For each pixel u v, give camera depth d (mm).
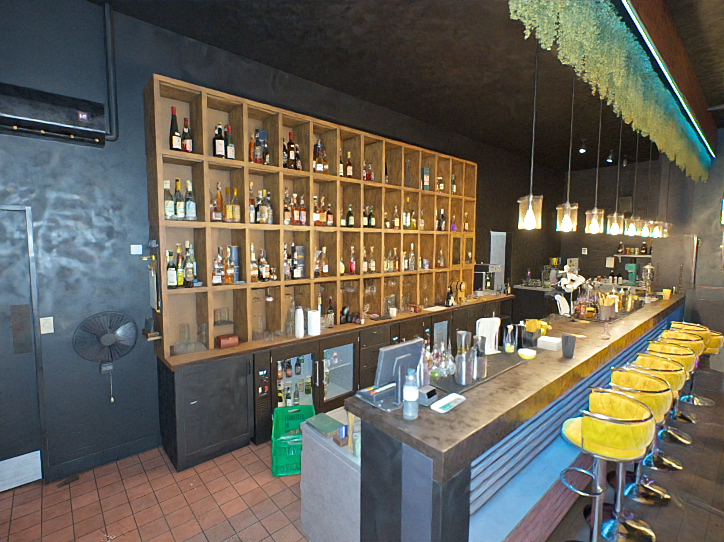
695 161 4691
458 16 2812
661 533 2253
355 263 4188
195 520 2335
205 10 2757
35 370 2648
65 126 2471
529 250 7934
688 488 2668
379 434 1529
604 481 1922
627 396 1986
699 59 3447
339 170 3836
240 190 3226
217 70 3300
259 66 3563
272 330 3632
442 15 2800
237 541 2174
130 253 2940
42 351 2616
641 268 7923
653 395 2047
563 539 2203
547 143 6403
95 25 2696
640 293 5290
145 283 3025
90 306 2786
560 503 2212
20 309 2572
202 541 2172
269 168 3296
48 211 2588
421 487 1366
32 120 2359
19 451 2618
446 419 1517
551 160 7728
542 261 8440
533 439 2309
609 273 8378
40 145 2537
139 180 2949
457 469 1353
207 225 2964
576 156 7355
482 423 1486
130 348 2983
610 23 2052
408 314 4559
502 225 7050
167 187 2790
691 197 5787
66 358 2710
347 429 1866
